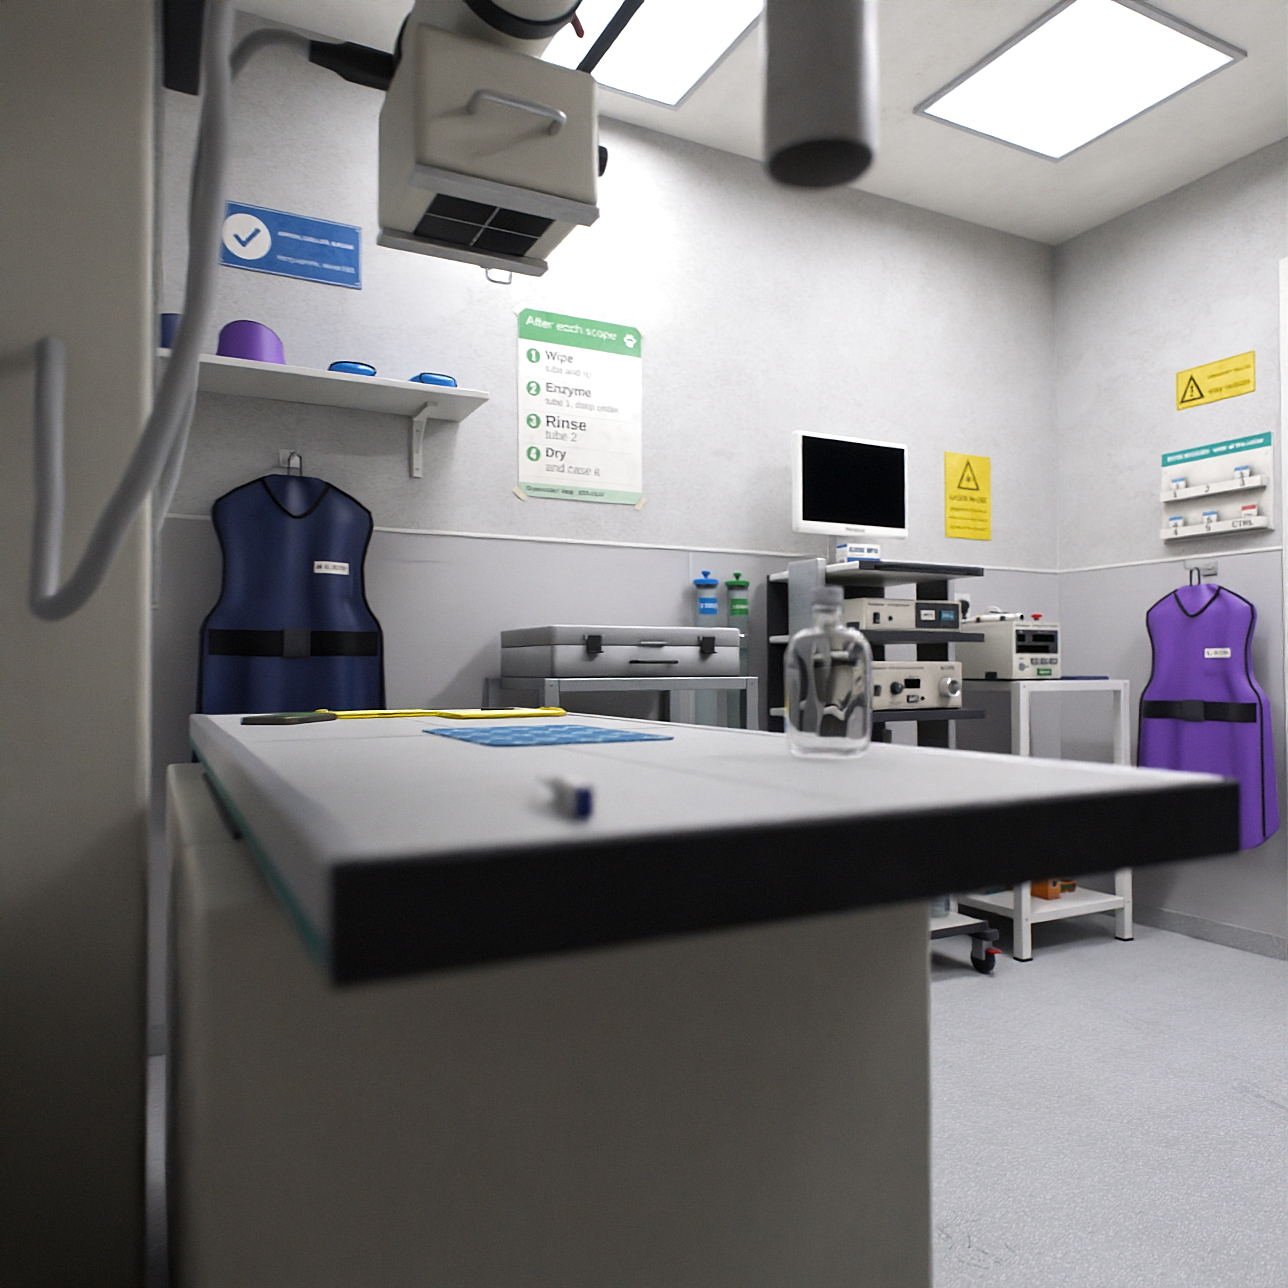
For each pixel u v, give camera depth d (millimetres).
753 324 3010
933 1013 2459
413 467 2497
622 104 2728
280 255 2365
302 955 617
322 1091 621
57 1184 918
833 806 563
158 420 787
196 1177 591
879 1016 834
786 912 498
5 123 913
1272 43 2470
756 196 3024
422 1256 649
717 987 759
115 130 956
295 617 2280
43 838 917
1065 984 2681
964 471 3411
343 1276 625
